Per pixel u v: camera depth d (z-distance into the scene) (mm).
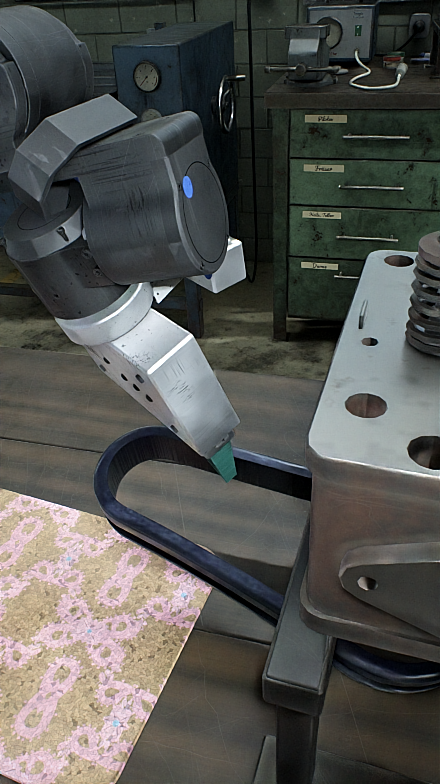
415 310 289
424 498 228
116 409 687
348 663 385
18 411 693
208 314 2664
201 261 300
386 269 362
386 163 1972
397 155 1950
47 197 320
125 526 445
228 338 2492
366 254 2158
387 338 299
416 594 247
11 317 2730
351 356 288
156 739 397
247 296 2783
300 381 714
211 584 442
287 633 294
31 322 2683
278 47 2520
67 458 624
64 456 627
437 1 2298
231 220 2841
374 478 229
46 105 289
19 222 331
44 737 396
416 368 277
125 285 347
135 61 1957
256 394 697
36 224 323
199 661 439
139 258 300
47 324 2661
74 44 305
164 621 461
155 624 460
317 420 251
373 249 2141
